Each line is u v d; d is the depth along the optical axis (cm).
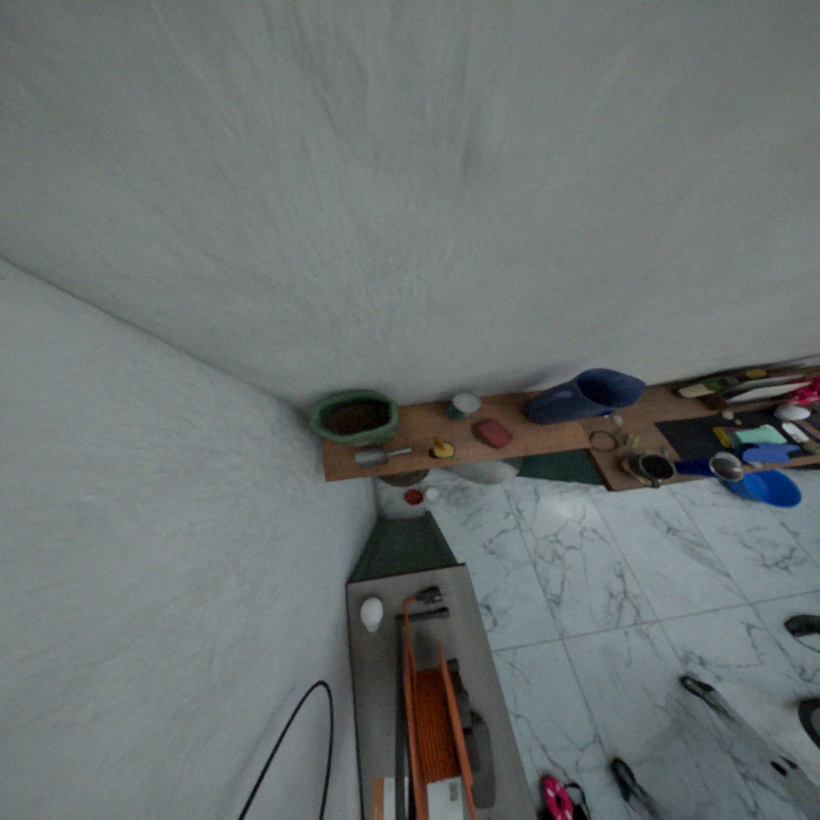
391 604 56.1
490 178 13.2
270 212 13.4
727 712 91.4
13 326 13.9
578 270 21.1
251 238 14.7
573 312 27.9
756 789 90.5
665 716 99.1
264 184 12.1
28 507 13.1
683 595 117.8
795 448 63.2
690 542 128.5
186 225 13.5
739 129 12.4
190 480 23.1
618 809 88.2
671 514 134.9
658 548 127.2
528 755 94.1
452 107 10.3
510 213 15.3
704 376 75.8
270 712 26.9
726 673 105.1
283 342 26.3
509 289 22.5
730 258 22.1
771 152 13.7
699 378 78.0
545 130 11.5
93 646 14.4
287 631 32.9
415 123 10.6
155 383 21.7
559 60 9.4
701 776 91.8
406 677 39.4
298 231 14.6
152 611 17.7
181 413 23.7
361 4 7.7
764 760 78.8
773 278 26.3
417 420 59.6
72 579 14.1
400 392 50.2
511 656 107.4
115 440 17.7
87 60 8.1
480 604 116.0
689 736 96.5
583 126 11.5
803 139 13.2
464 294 22.4
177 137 10.1
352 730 46.6
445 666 43.0
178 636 19.1
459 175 12.8
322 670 40.0
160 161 10.7
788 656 107.7
